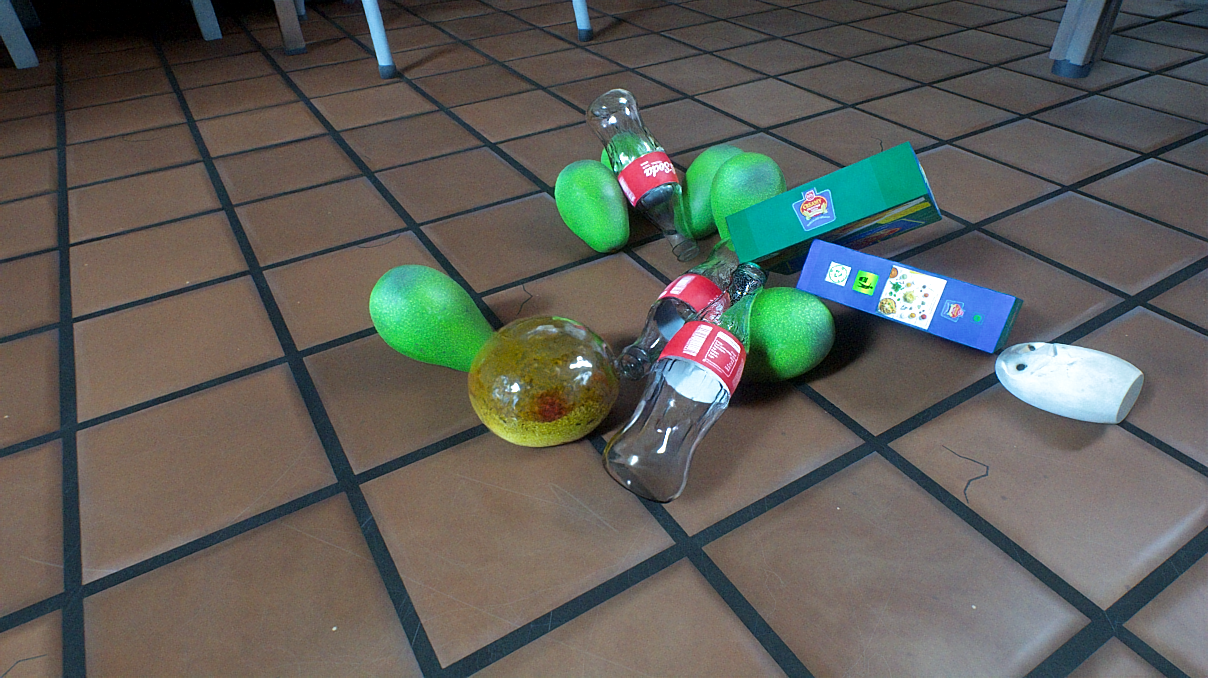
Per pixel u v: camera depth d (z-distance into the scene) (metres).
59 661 0.369
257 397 0.528
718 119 0.949
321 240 0.713
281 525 0.434
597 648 0.367
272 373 0.550
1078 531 0.418
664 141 0.894
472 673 0.360
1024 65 1.097
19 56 1.194
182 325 0.603
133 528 0.435
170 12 1.503
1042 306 0.596
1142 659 0.357
